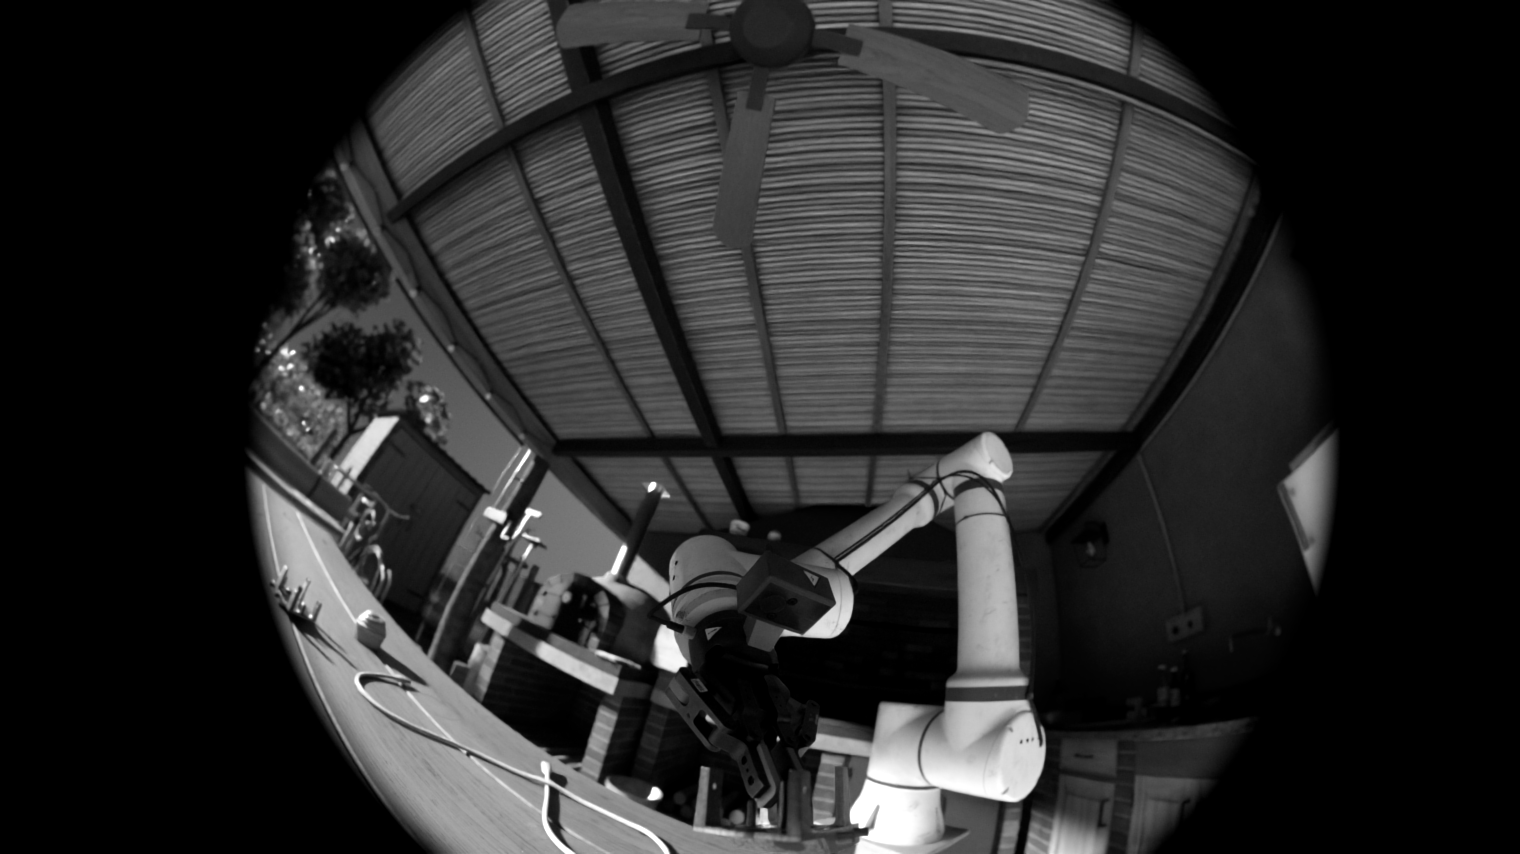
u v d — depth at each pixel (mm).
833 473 2360
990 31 562
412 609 2847
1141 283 1084
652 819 297
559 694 2106
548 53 622
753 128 671
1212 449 1090
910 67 498
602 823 243
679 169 1012
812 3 586
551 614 1784
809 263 1285
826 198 1089
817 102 830
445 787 156
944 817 1130
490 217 1072
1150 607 1370
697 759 1981
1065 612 2301
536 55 614
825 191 1082
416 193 805
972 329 1442
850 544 657
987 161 897
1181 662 1004
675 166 1007
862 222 1143
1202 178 645
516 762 289
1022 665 1552
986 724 428
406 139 695
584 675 1465
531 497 2015
